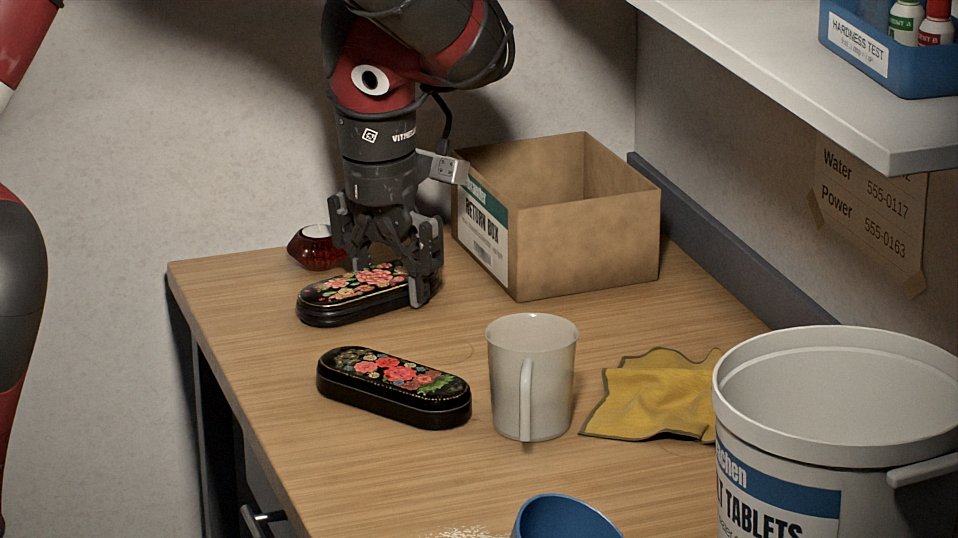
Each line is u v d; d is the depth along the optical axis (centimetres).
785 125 208.0
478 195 224.2
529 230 215.2
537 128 242.5
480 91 238.4
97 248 230.0
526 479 183.0
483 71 195.1
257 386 200.3
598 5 239.2
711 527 174.9
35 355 232.2
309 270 226.4
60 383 234.5
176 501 245.0
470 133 239.9
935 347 164.2
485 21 191.7
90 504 241.4
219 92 228.0
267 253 230.8
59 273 229.6
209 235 233.9
